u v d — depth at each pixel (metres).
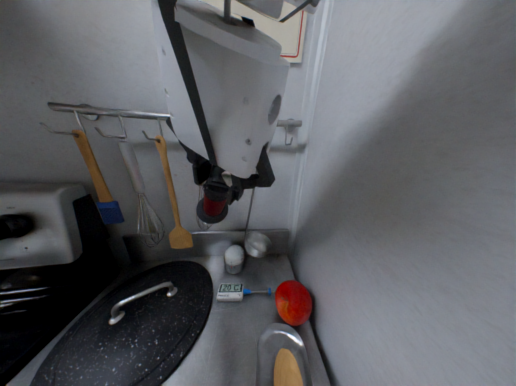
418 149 0.138
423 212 0.134
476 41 0.112
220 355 0.281
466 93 0.113
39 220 0.329
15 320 0.347
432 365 0.136
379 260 0.176
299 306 0.292
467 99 0.113
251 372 0.264
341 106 0.244
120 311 0.317
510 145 0.097
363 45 0.206
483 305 0.107
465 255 0.113
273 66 0.086
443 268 0.124
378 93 0.179
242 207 0.449
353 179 0.213
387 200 0.164
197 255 0.483
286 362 0.269
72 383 0.249
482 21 0.110
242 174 0.145
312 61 0.326
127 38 0.299
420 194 0.136
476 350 0.112
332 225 0.265
